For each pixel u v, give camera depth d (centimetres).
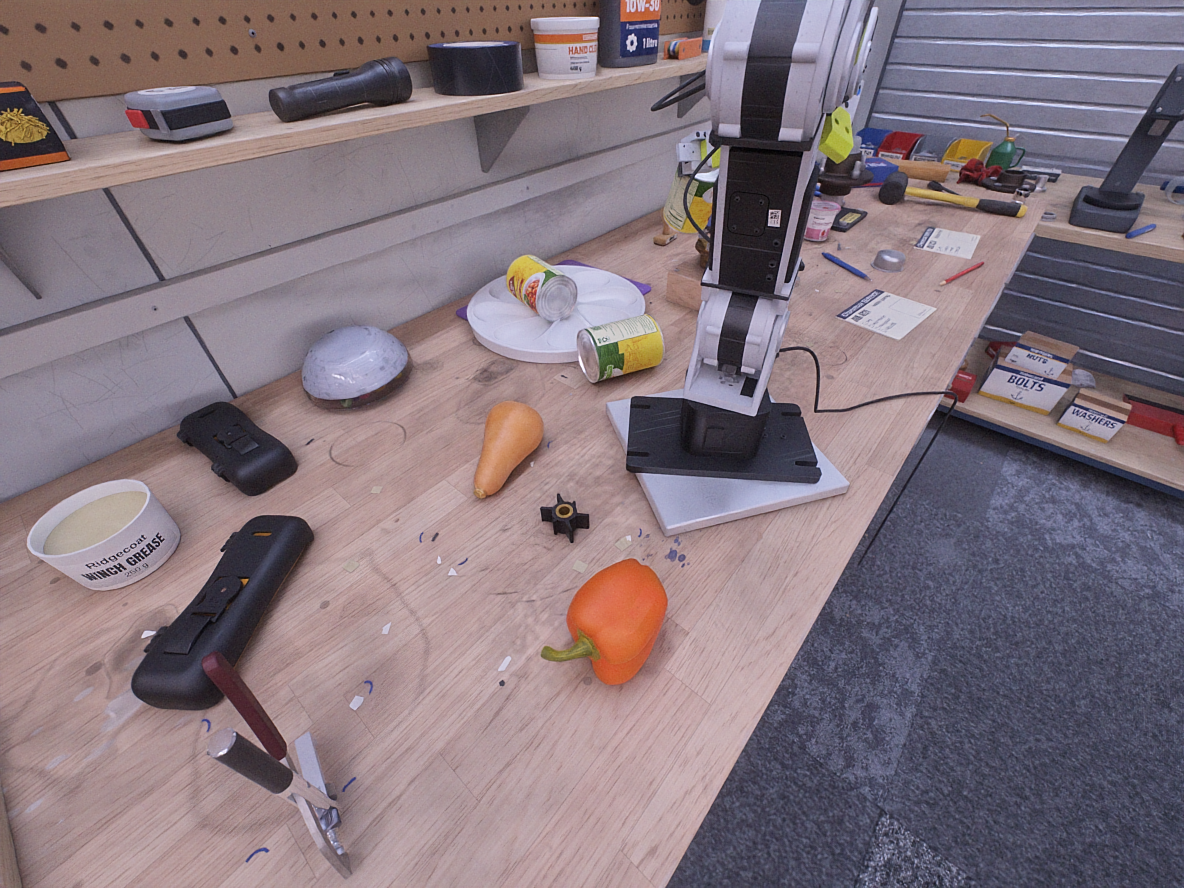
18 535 52.2
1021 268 212.8
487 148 81.2
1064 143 186.1
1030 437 175.1
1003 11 179.7
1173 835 101.8
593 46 75.3
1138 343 201.9
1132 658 128.5
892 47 203.8
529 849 32.2
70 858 32.3
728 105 30.3
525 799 34.3
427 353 77.4
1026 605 140.0
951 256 101.3
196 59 51.7
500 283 90.5
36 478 58.1
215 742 23.8
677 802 34.0
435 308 89.9
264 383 72.9
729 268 44.2
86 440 60.1
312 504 54.7
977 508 166.2
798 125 29.8
